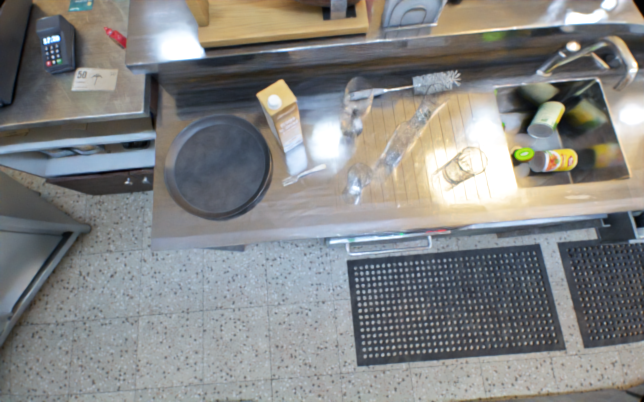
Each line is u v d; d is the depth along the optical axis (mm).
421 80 808
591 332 1508
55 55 812
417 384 1485
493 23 716
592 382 1463
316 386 1496
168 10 754
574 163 903
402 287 1589
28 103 821
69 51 828
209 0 722
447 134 816
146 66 732
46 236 1399
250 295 1603
